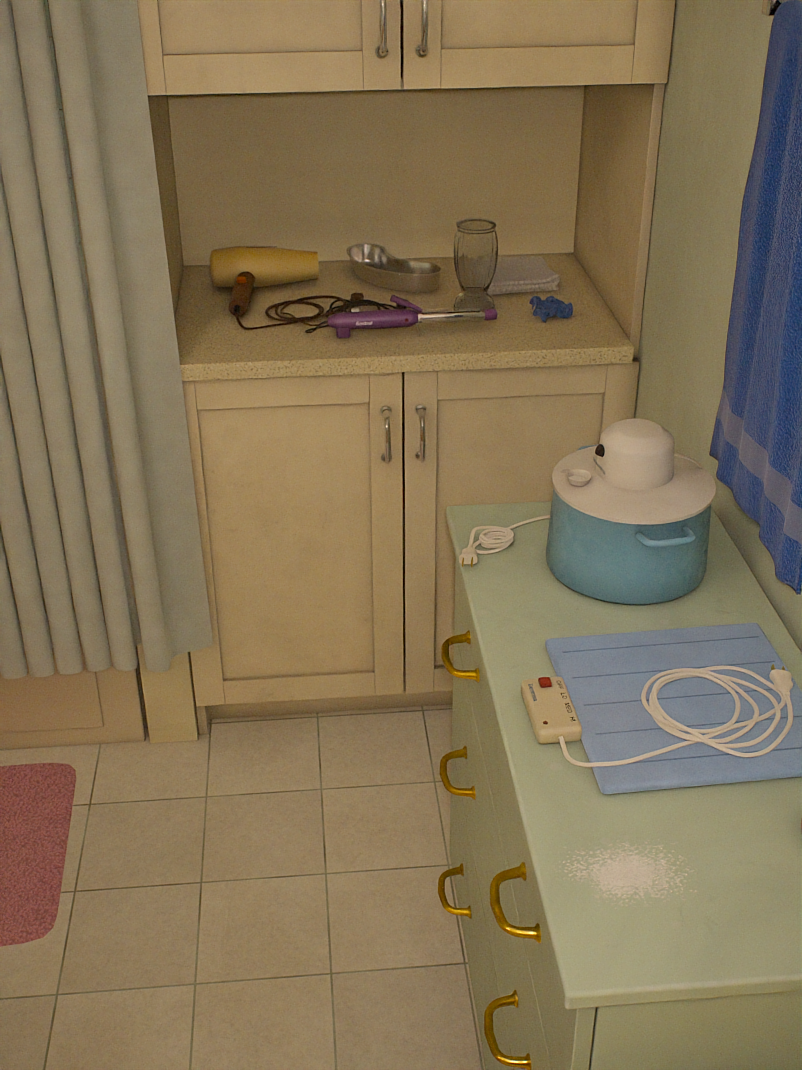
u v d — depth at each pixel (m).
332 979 2.135
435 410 2.321
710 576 1.734
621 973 1.159
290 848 2.397
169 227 2.399
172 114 2.514
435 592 2.537
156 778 2.567
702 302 1.949
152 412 2.236
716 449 1.694
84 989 2.120
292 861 2.368
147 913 2.261
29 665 2.420
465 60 2.011
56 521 2.276
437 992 2.111
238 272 2.498
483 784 1.748
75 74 1.879
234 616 2.523
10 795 2.518
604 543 1.640
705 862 1.277
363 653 2.598
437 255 2.712
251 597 2.503
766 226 1.457
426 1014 2.074
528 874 1.405
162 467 2.293
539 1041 1.387
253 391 2.269
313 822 2.457
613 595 1.669
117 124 1.989
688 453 2.058
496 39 2.007
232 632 2.542
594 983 1.149
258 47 1.980
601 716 1.456
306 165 2.589
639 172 2.189
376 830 2.437
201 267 2.660
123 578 2.349
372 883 2.320
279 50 1.985
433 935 2.215
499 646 1.596
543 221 2.695
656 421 2.233
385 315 2.303
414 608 2.543
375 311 2.307
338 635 2.569
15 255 2.112
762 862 1.277
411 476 2.387
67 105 1.901
